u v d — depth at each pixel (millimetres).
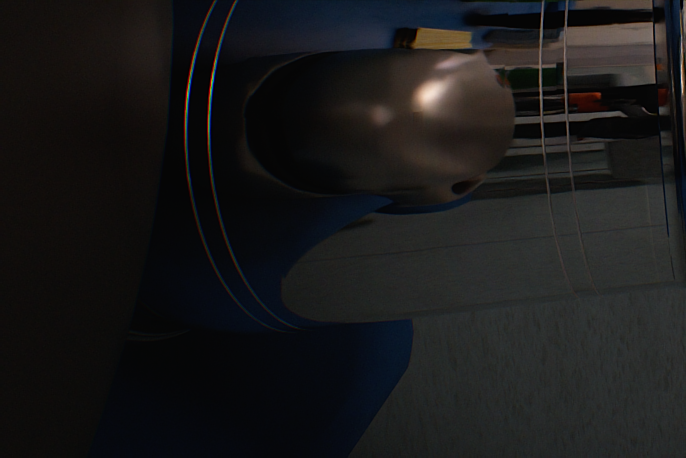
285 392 253
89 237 73
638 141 142
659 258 153
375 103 145
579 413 506
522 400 509
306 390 266
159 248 150
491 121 143
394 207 146
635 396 499
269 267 152
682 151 138
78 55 72
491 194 145
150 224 89
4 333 63
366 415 312
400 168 144
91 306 74
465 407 514
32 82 66
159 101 89
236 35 152
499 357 505
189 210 147
